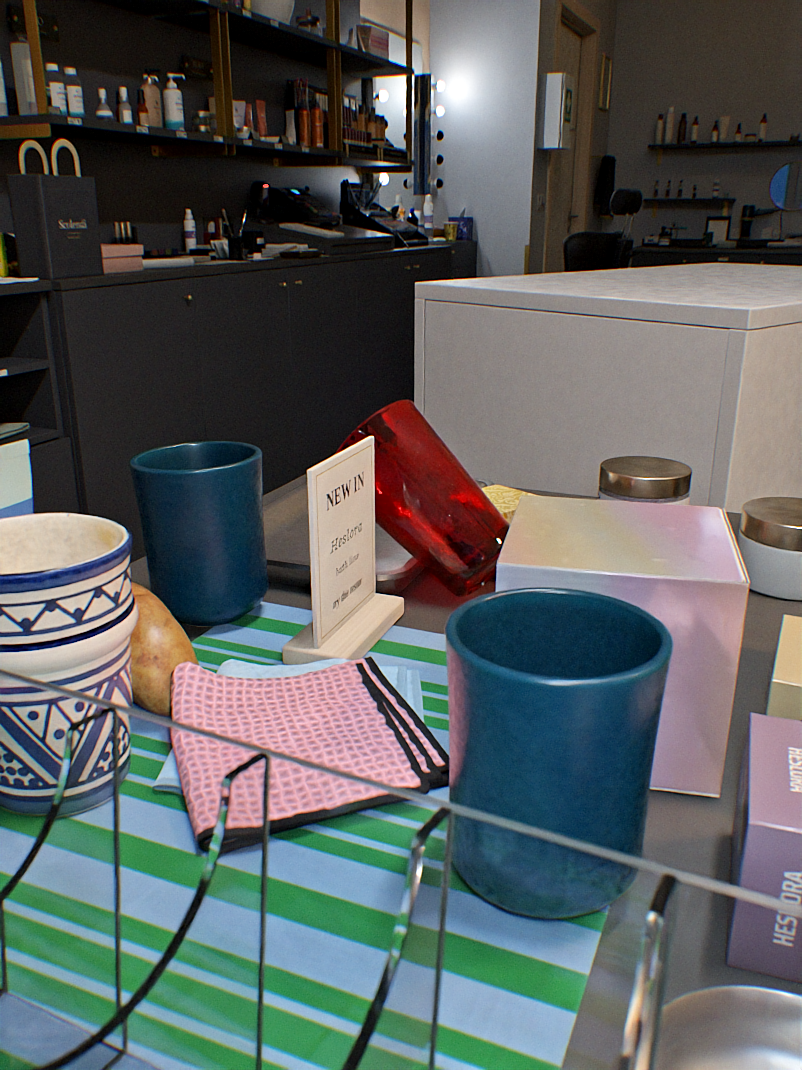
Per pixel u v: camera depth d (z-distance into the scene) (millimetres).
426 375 1606
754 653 541
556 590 357
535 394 1432
